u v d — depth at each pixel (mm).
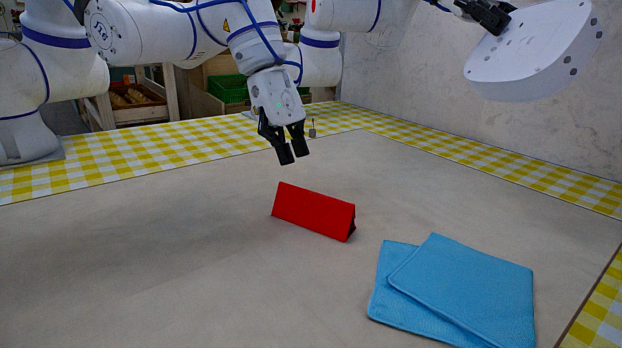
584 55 429
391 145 1093
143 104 2030
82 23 503
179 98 3066
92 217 628
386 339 414
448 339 413
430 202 746
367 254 565
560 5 459
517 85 453
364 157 982
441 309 448
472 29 1112
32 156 830
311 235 608
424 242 587
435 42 1225
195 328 415
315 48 1202
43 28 796
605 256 595
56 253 531
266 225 630
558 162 1005
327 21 698
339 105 1603
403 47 1336
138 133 1083
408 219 675
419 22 1257
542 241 628
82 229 592
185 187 755
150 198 702
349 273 520
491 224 674
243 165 885
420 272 514
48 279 480
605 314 473
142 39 487
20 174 778
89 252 537
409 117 1390
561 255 591
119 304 444
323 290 484
